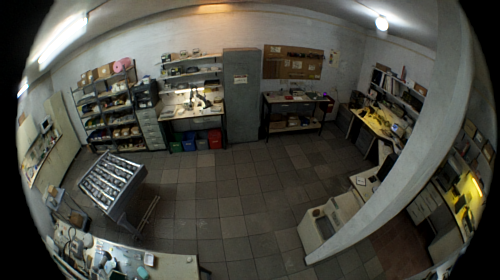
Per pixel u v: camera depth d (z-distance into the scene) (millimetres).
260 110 3576
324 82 3481
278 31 2670
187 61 2653
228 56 2370
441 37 190
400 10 720
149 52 2327
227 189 2467
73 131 2335
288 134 3700
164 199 2165
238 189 2480
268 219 2063
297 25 2643
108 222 1507
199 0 1771
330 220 1390
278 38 2754
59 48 681
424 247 1021
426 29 707
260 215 2115
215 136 3103
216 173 2722
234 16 2363
